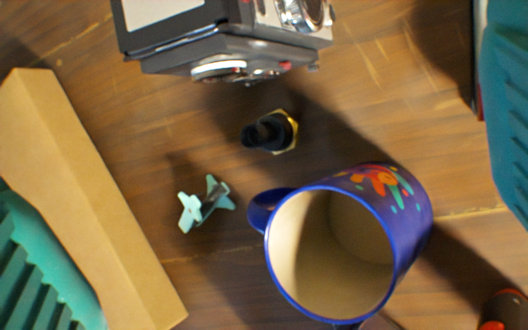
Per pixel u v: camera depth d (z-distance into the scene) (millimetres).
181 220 411
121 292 427
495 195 298
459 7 293
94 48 464
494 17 75
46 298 83
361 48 328
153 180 450
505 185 85
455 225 314
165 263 459
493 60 74
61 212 452
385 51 320
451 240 316
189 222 401
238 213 404
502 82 74
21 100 457
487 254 306
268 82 370
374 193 254
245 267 409
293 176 371
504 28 72
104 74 462
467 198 307
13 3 519
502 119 78
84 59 474
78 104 489
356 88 334
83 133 478
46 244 87
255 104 379
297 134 346
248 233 402
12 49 532
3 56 543
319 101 350
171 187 439
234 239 411
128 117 454
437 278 325
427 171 318
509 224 297
